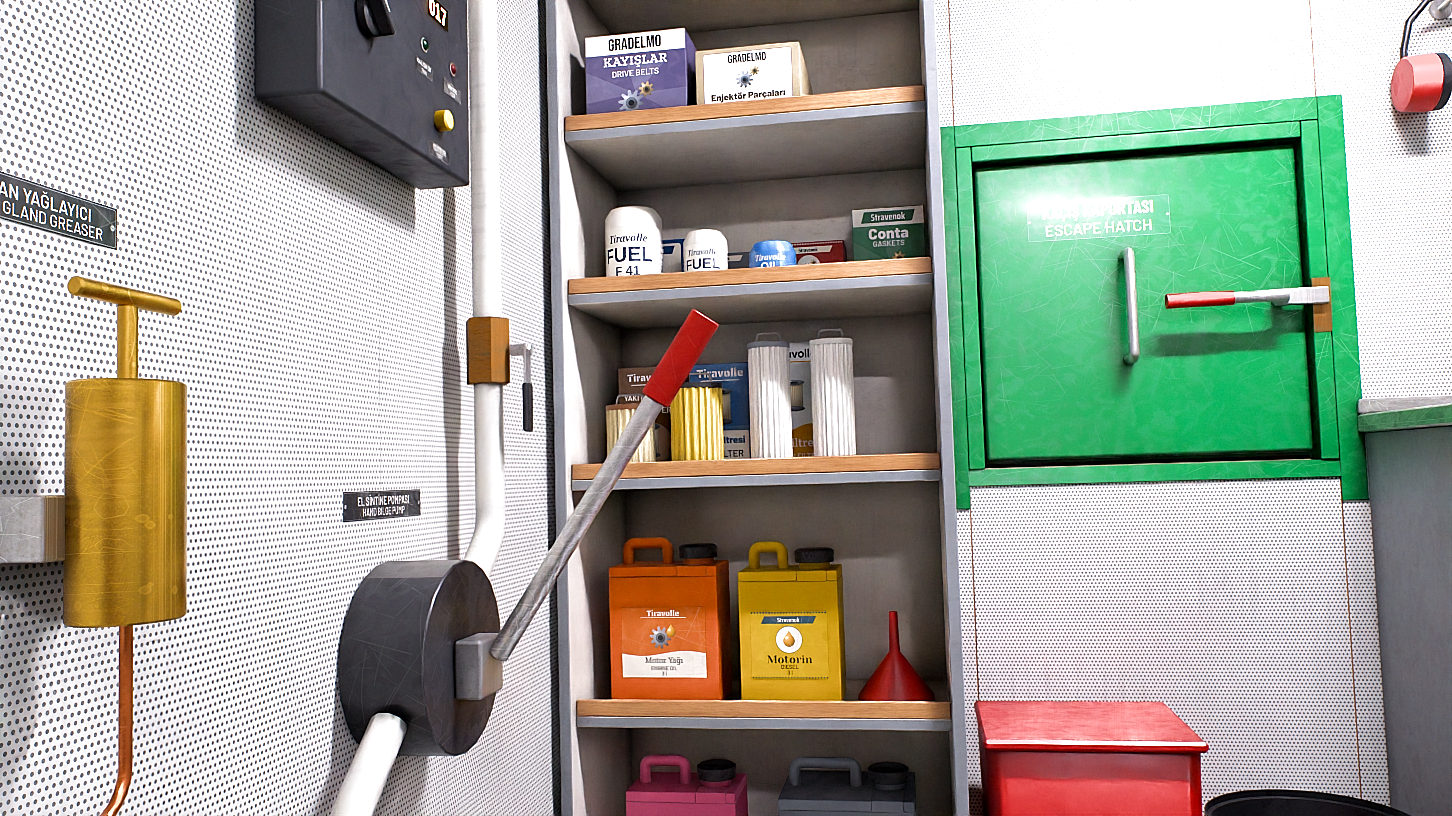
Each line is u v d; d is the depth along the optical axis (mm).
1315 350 1809
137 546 659
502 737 1456
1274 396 1833
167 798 813
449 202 1356
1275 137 1838
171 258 842
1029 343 1907
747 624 1699
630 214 1751
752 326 1964
